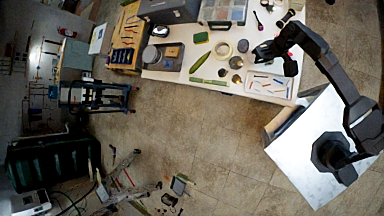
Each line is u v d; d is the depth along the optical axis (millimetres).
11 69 1423
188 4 600
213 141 1473
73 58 2307
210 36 708
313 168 478
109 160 2546
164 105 1771
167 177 1801
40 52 1870
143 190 1601
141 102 1980
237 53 645
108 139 2503
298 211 1013
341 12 724
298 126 519
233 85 665
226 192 1408
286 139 547
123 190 1416
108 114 2456
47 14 1739
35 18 1552
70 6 4372
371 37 588
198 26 739
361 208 635
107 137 2519
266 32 566
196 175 1585
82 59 2496
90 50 1695
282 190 1117
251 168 1279
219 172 1447
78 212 1504
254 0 572
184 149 1652
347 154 318
